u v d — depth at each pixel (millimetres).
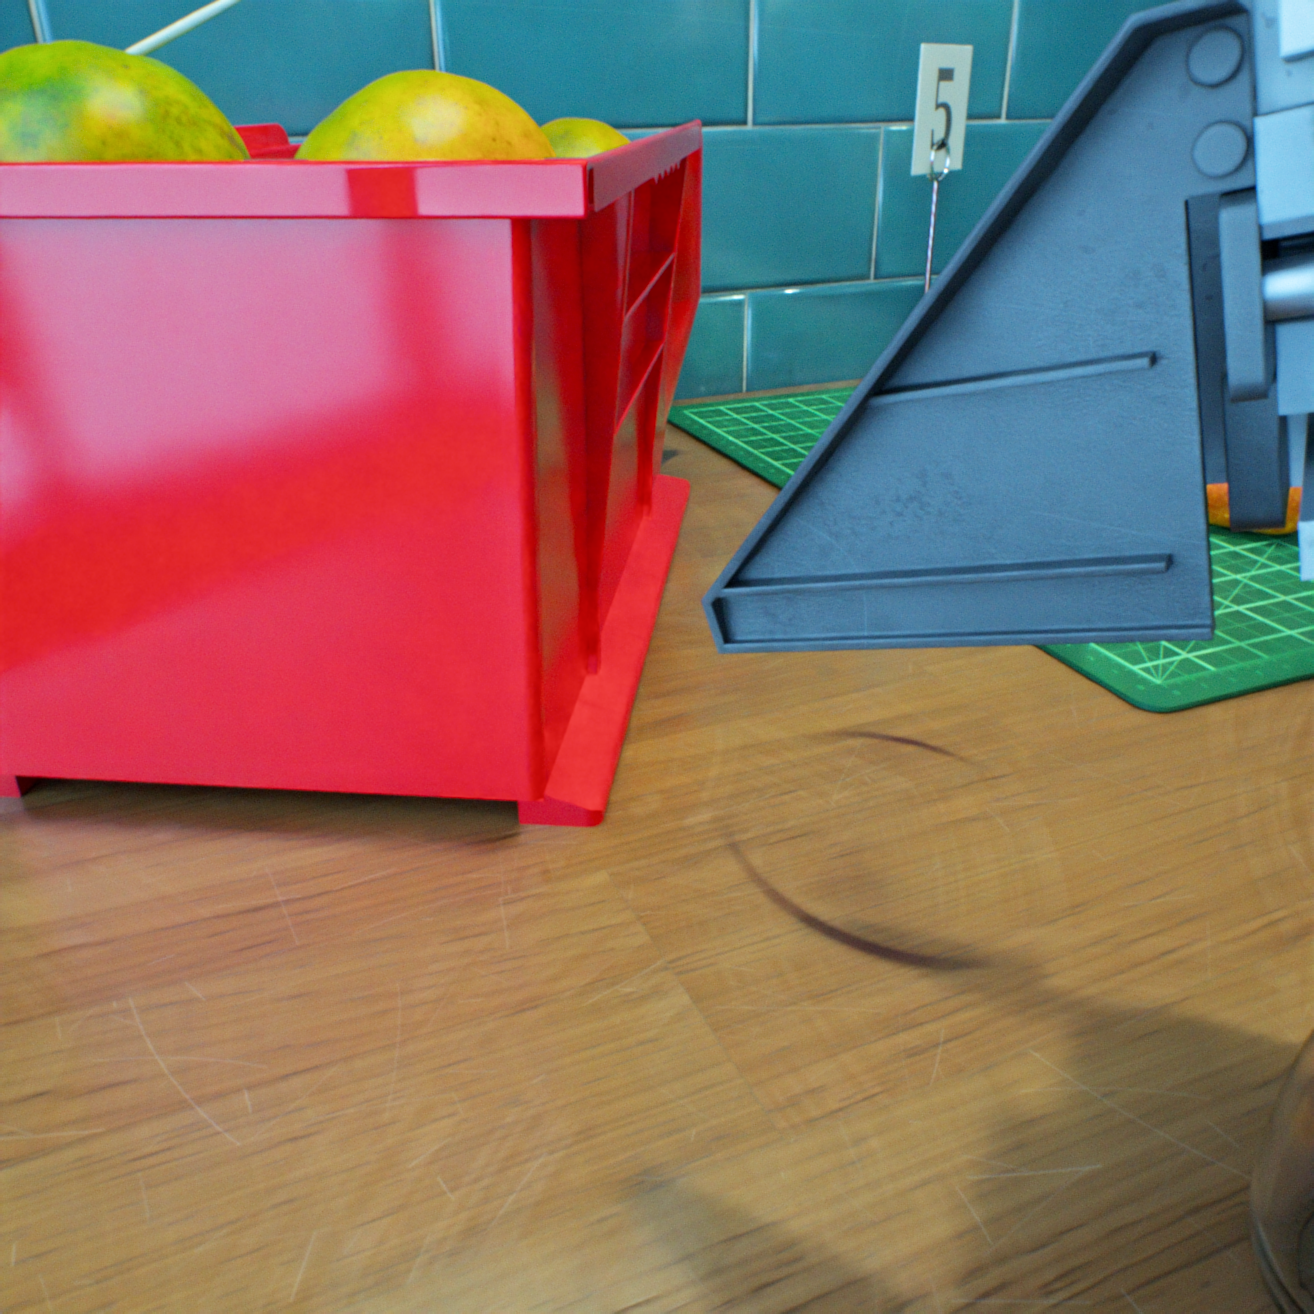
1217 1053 256
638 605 462
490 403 284
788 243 793
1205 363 210
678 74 719
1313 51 121
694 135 514
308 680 324
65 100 275
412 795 352
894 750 373
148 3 597
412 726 327
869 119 782
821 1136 236
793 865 319
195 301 281
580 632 381
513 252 268
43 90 275
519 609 308
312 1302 205
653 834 333
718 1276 209
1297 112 126
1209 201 200
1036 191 142
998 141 827
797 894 307
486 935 294
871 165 795
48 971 283
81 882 315
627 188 313
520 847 328
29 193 264
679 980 278
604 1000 272
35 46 289
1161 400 144
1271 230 132
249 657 323
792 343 825
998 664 428
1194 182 134
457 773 333
